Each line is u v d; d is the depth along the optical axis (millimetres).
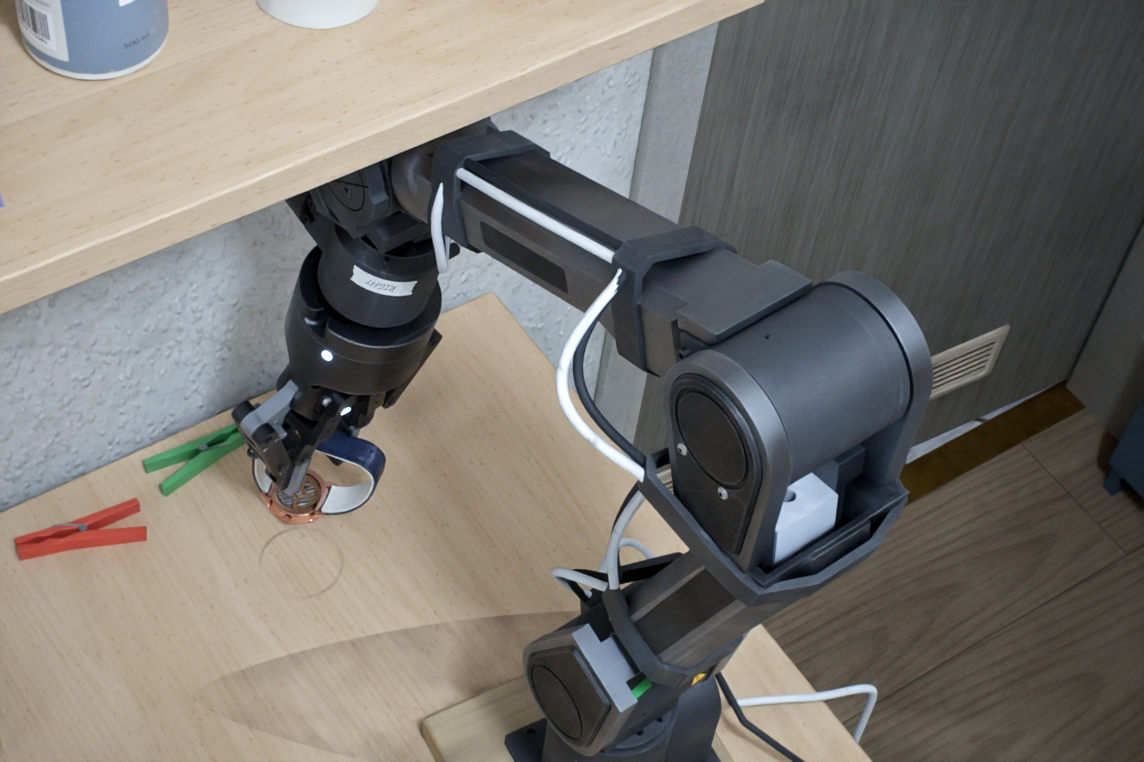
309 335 1046
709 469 765
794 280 777
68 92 808
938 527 2330
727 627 860
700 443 762
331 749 1127
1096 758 2169
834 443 751
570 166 1321
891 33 1722
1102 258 2269
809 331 751
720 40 1604
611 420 1585
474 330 1317
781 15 1622
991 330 2260
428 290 1030
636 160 1356
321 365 1054
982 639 2245
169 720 1129
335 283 1022
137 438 1258
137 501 1202
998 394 2400
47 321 1131
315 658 1160
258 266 1205
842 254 1960
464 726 1121
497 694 1134
